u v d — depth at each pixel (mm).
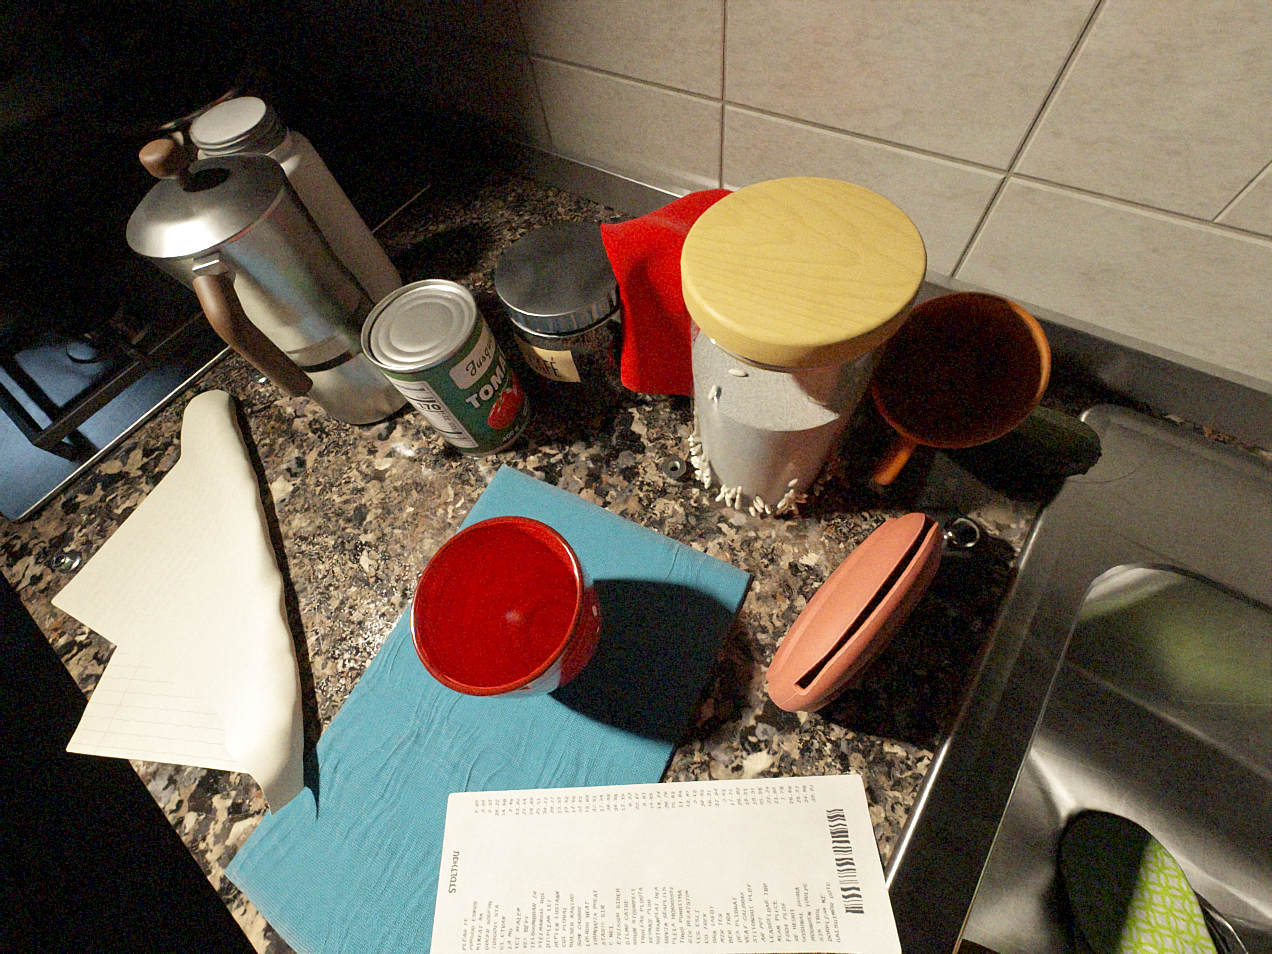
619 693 305
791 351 194
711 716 296
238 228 276
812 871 258
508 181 559
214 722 327
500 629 312
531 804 283
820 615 221
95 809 1160
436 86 556
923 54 288
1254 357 307
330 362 369
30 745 1245
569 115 476
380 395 402
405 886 273
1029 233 327
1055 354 361
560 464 386
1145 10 230
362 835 286
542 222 520
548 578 319
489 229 525
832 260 205
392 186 571
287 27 636
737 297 202
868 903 248
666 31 363
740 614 320
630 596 330
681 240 327
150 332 504
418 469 399
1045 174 298
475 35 469
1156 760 397
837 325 190
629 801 279
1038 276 343
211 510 397
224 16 704
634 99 422
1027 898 369
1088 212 300
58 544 407
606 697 304
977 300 255
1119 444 339
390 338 319
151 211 280
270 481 411
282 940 271
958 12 266
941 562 313
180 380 468
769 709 294
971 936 363
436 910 266
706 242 218
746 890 257
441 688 318
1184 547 305
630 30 378
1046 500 327
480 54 483
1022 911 366
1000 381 300
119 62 630
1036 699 278
